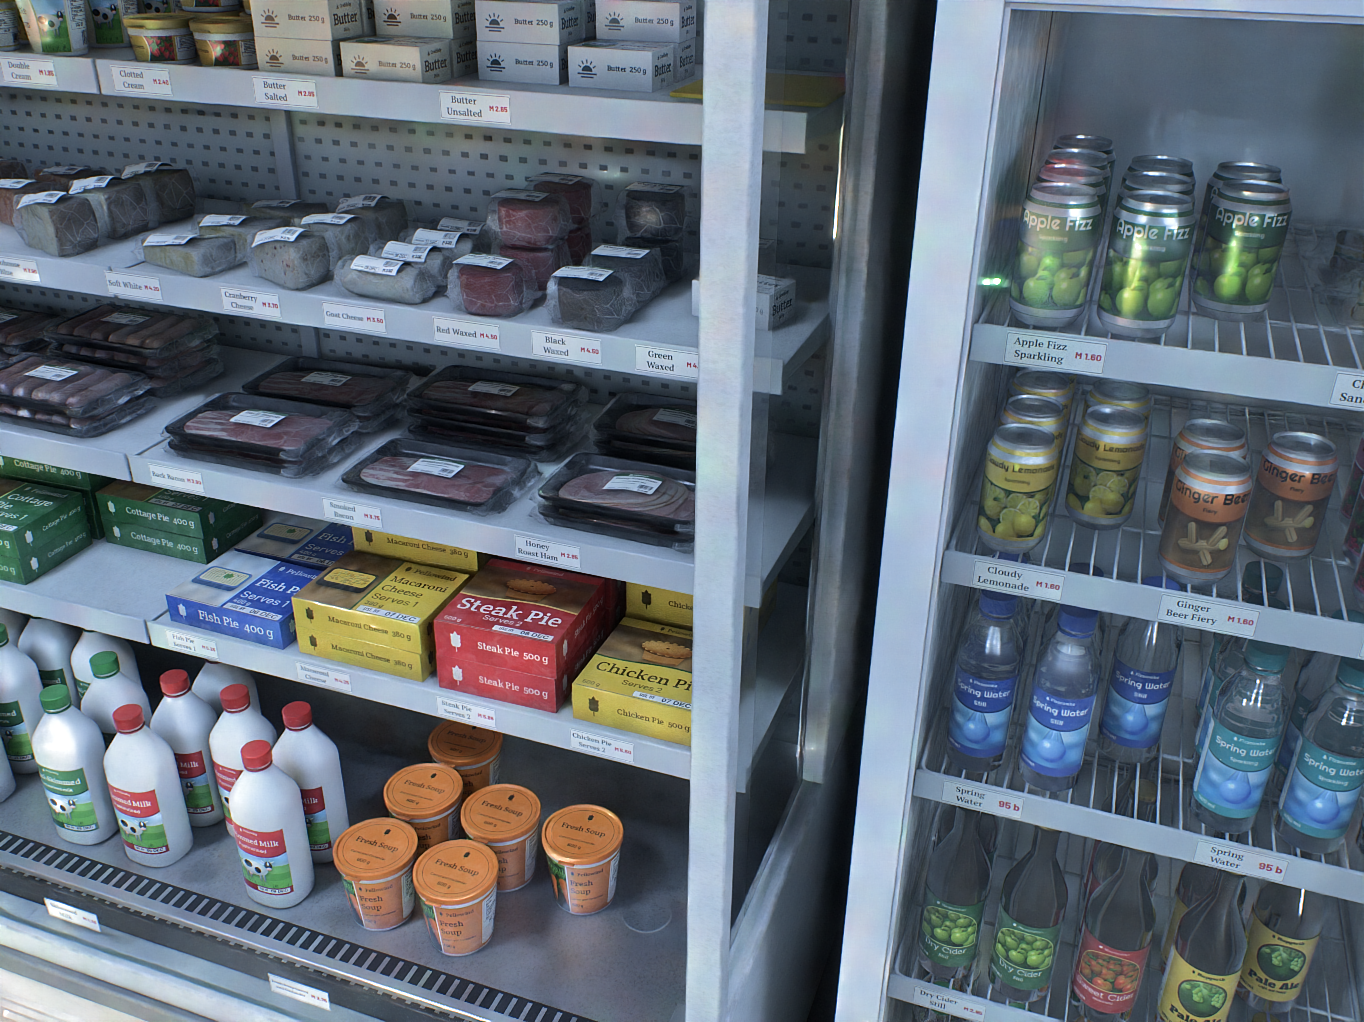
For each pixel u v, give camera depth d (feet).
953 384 3.354
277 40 4.521
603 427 5.205
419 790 5.536
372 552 5.618
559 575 5.343
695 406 5.364
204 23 4.654
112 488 6.150
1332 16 2.698
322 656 5.358
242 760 5.112
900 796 4.034
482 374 5.692
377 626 5.159
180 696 5.570
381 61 4.407
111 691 5.704
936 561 3.624
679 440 5.000
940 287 3.249
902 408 3.436
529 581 5.295
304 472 5.178
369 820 5.351
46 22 4.883
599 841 5.260
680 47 4.543
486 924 5.138
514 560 5.482
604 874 5.260
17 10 5.207
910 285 3.275
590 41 4.531
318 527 6.115
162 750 5.424
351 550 5.623
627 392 5.439
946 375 3.349
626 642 5.192
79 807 5.600
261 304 4.825
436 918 5.034
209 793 5.754
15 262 5.183
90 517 6.217
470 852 5.192
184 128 6.077
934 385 3.374
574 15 4.509
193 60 4.857
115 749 5.355
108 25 5.170
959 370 3.345
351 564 5.510
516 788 5.557
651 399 5.419
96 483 6.168
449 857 5.165
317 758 5.390
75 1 4.919
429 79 4.430
